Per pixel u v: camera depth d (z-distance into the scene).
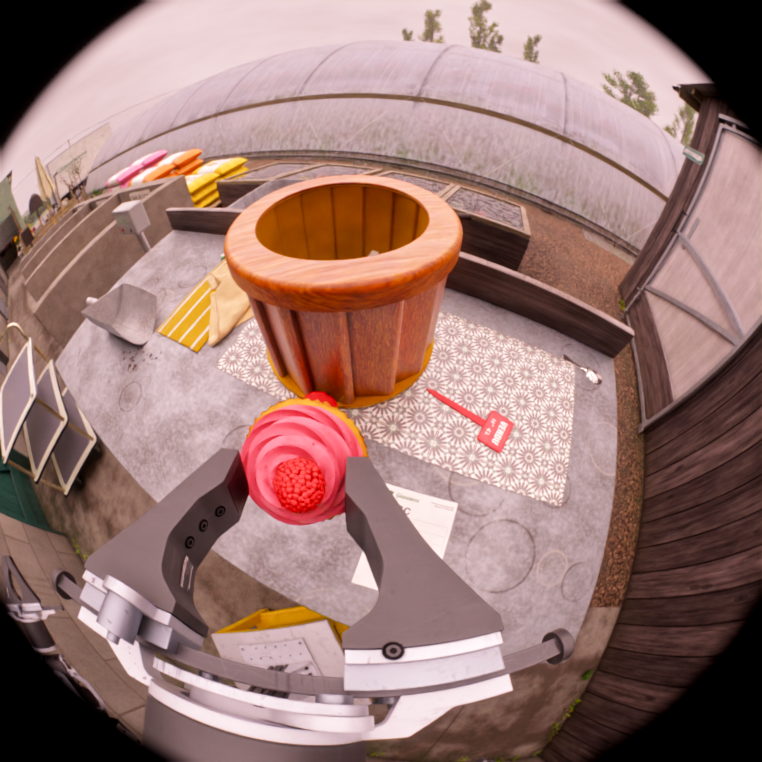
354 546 0.341
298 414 0.134
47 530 0.619
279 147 3.417
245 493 0.117
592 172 2.324
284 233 0.402
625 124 1.891
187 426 0.415
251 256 0.270
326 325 0.300
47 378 0.921
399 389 0.456
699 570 0.422
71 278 0.807
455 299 0.585
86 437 0.968
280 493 0.093
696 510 0.638
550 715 0.452
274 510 0.110
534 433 0.432
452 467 0.403
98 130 4.970
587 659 0.638
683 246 1.055
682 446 0.923
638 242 2.445
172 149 3.848
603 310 1.903
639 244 2.449
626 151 2.007
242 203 1.389
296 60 2.909
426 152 2.954
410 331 0.367
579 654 0.673
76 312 0.913
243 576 0.940
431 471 0.400
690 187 0.841
